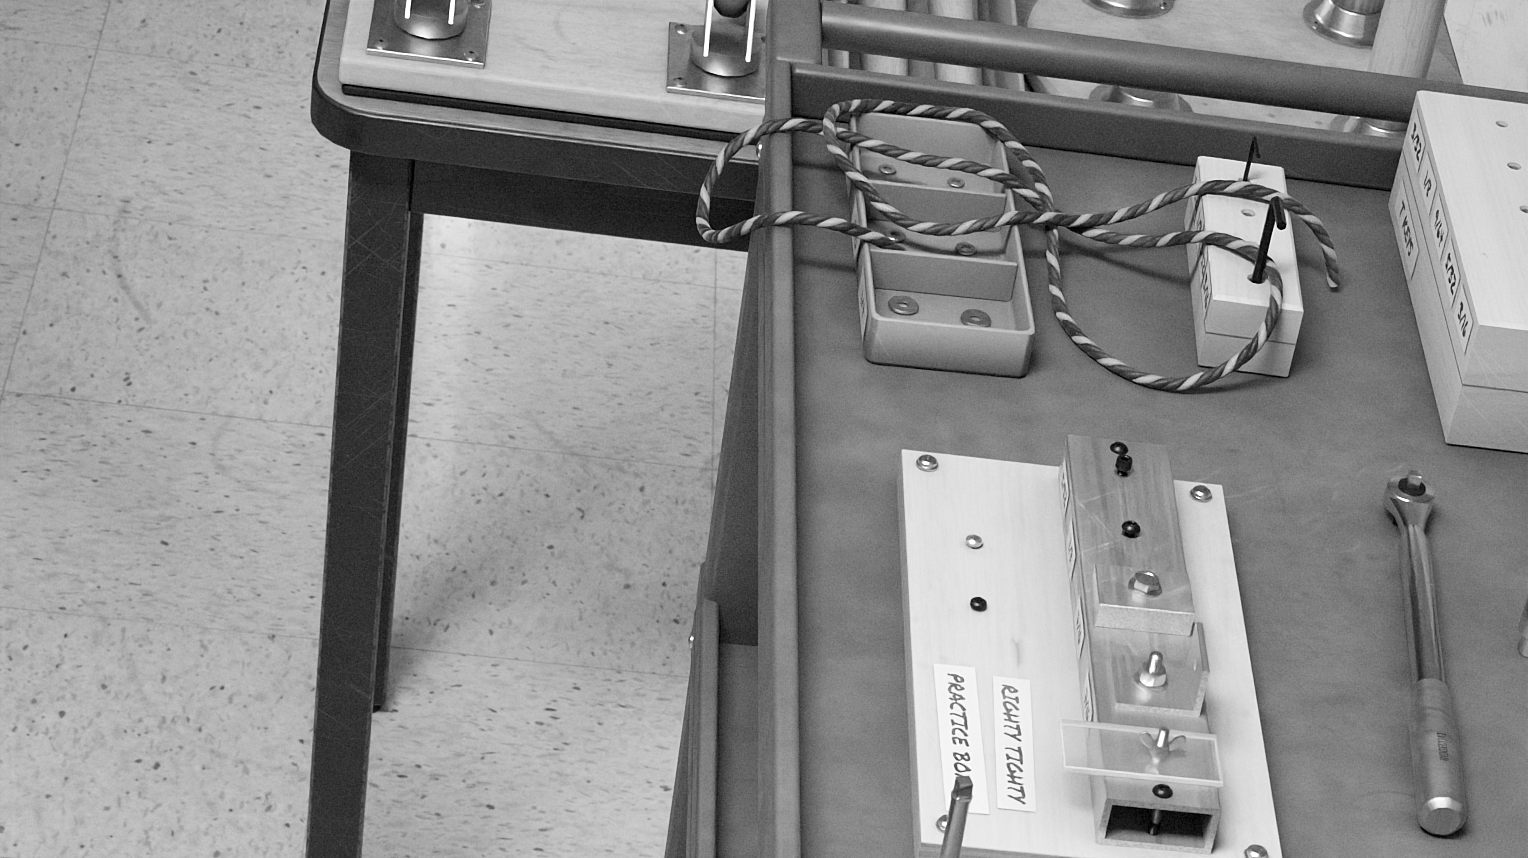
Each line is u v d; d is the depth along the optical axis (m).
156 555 3.174
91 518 3.197
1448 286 2.033
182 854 2.897
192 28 3.846
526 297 3.573
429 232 3.630
